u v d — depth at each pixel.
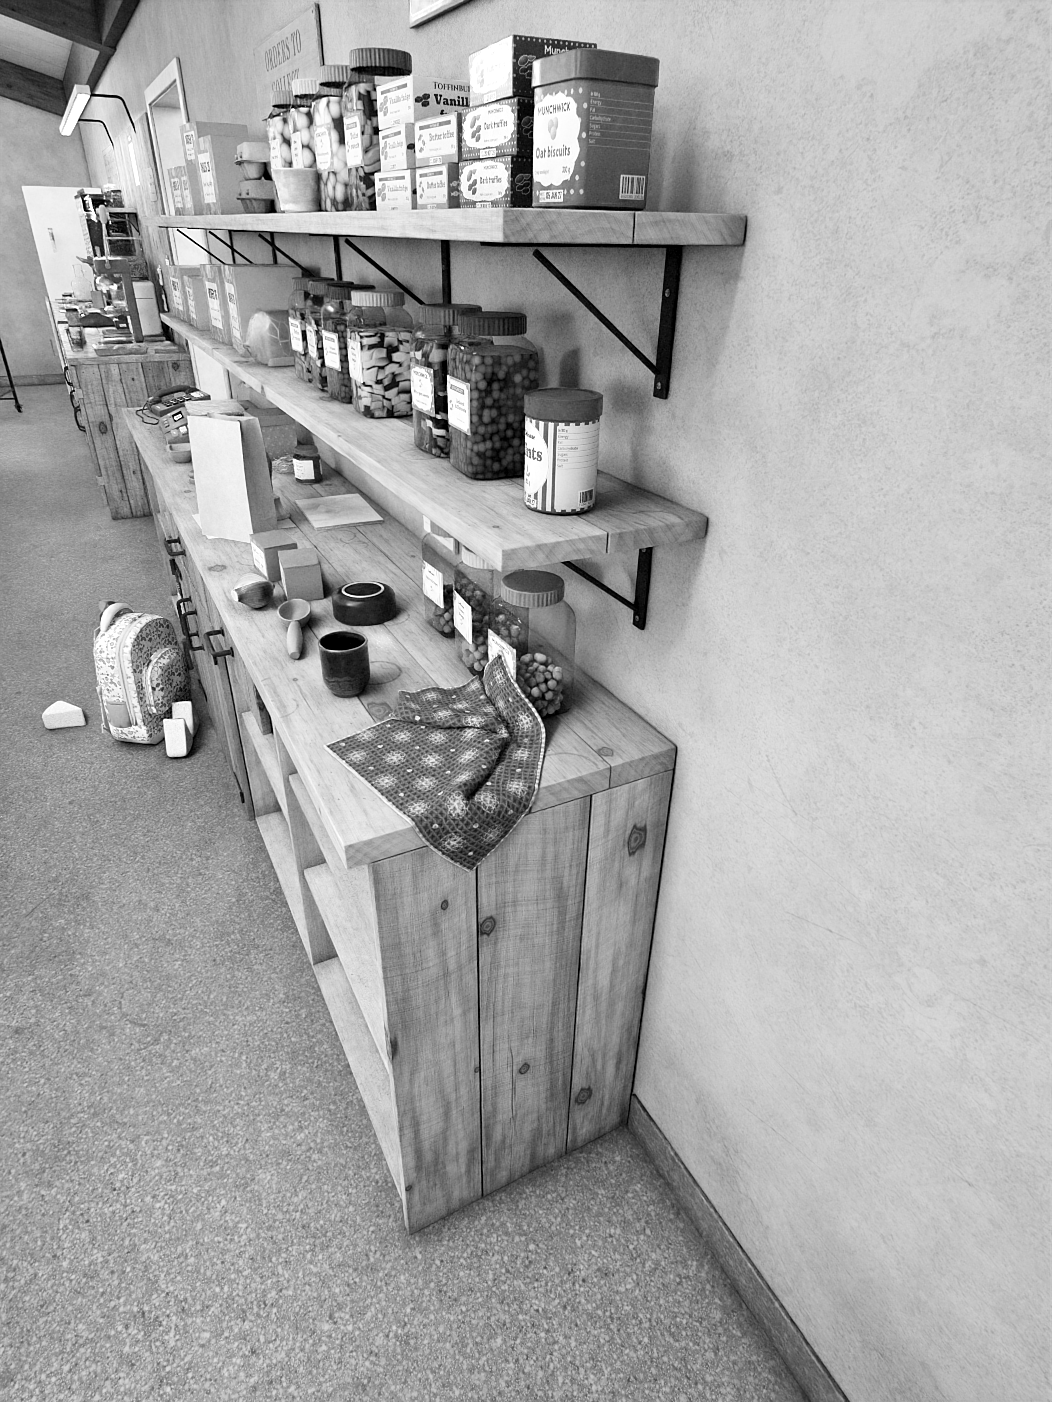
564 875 1.196
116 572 4.160
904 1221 0.985
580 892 1.231
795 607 0.919
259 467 1.877
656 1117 1.524
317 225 1.210
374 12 1.543
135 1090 1.680
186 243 4.325
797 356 0.838
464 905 1.125
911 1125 0.938
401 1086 1.243
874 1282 1.061
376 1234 1.448
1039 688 0.689
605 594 1.272
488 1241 1.441
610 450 1.173
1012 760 0.726
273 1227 1.455
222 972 1.949
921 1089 0.912
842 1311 1.138
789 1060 1.118
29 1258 1.405
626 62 0.756
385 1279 1.386
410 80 1.039
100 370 4.518
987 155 0.632
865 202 0.732
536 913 1.205
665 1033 1.419
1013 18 0.595
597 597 1.296
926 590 0.765
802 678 0.934
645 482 1.116
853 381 0.785
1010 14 0.596
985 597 0.714
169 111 4.048
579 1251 1.429
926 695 0.791
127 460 4.780
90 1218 1.463
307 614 1.485
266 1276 1.387
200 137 2.207
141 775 2.637
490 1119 1.398
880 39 0.687
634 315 1.057
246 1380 1.262
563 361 1.231
